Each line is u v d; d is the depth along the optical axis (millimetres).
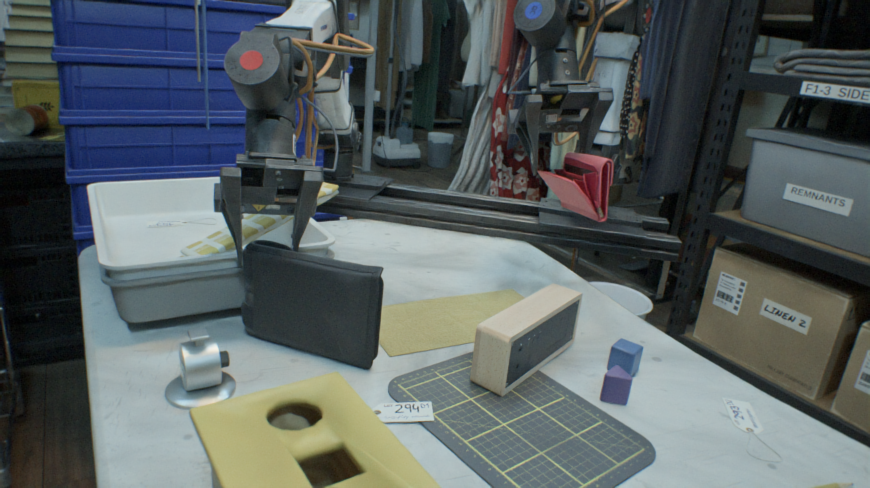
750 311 2004
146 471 483
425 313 801
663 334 804
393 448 379
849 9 2191
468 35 5188
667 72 2059
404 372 661
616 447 560
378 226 1149
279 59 610
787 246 1826
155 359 642
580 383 669
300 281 650
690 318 2251
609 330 803
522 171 3043
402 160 5045
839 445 594
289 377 632
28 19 1764
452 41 5240
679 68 2096
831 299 1771
